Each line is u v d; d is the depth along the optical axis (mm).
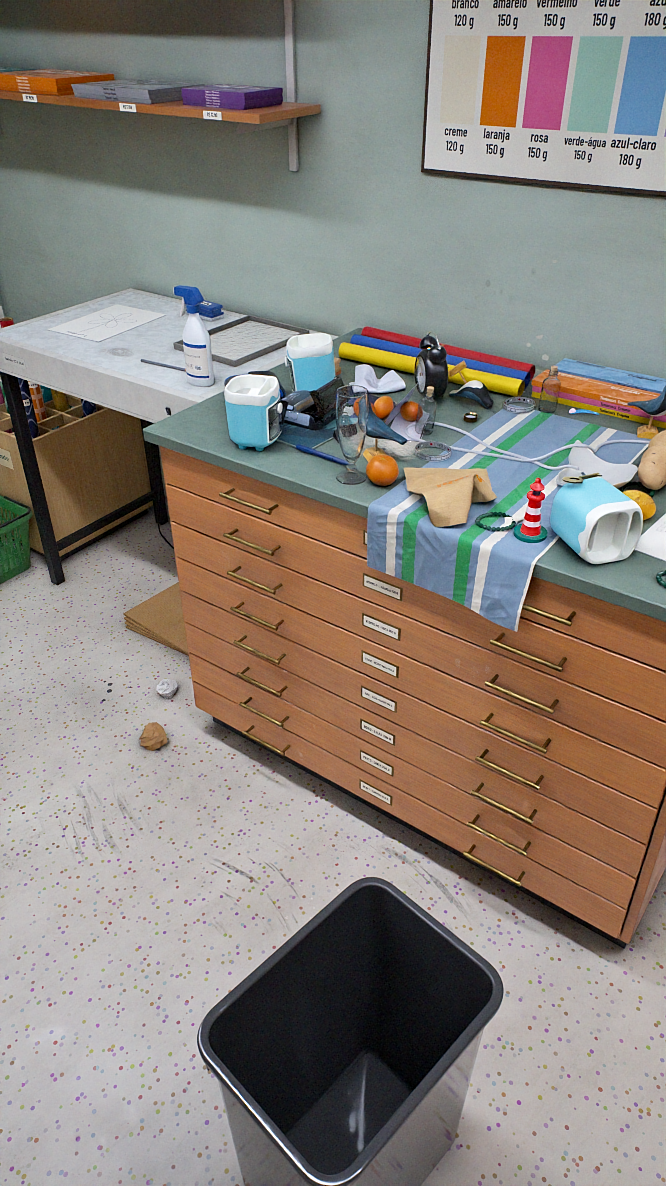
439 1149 1478
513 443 1791
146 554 3203
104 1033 1729
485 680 1633
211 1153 1551
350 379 2103
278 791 2240
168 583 3043
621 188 1863
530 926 1911
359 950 1505
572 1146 1555
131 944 1887
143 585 3034
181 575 2080
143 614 2837
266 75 2257
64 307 3215
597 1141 1562
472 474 1667
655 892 1981
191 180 2569
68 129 2771
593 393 1901
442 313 2275
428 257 2223
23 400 2851
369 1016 1628
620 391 1906
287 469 1707
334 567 1736
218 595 2027
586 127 1848
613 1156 1543
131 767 2317
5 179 3069
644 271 1926
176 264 2768
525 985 1800
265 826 2146
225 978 1819
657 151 1790
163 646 2747
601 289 2000
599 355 2076
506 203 2037
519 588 1441
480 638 1588
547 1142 1561
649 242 1891
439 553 1525
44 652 2729
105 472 3172
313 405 1899
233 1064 1331
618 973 1821
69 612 2906
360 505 1593
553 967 1832
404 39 2002
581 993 1785
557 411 1925
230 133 2408
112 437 3143
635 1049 1693
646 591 1345
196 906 1962
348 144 2209
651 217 1866
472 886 1997
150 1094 1634
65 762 2335
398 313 2356
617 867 1661
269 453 1768
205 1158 1545
